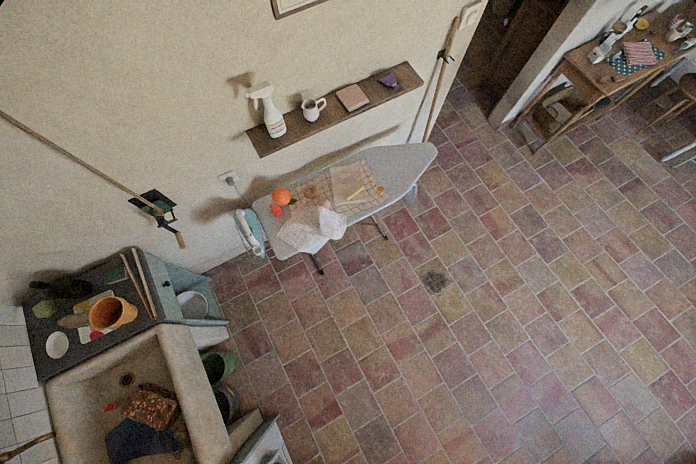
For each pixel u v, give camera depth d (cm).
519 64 241.6
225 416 197.0
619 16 198.3
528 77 220.9
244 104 105.4
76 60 71.4
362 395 202.6
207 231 169.3
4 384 113.9
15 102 72.7
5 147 80.2
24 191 93.7
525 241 238.8
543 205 249.0
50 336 129.4
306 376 206.2
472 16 120.7
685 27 199.6
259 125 116.7
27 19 61.3
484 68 296.3
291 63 100.5
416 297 224.0
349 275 229.1
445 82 159.0
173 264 183.4
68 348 129.8
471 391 203.9
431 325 217.6
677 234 241.4
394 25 108.7
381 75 125.2
